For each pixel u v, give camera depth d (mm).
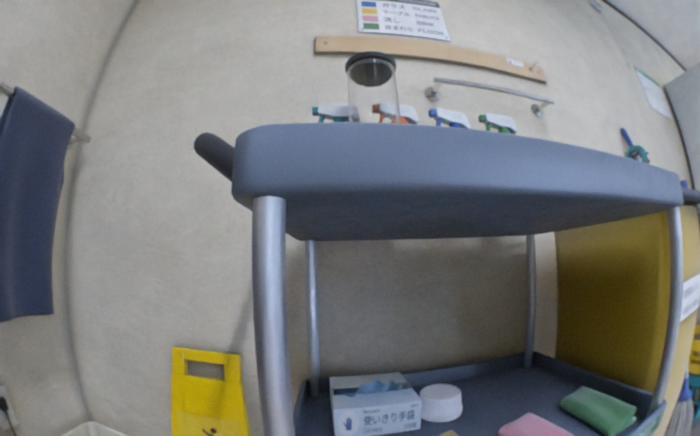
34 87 402
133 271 628
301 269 651
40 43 362
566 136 738
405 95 721
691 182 793
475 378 572
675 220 210
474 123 720
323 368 623
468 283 663
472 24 779
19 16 226
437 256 668
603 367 367
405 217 292
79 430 407
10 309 292
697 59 758
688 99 674
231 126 689
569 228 479
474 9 793
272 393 168
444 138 184
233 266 645
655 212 262
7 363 290
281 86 709
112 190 653
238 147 186
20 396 293
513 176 184
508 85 748
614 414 230
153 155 671
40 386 388
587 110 764
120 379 582
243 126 690
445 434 330
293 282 646
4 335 309
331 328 636
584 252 474
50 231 457
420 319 647
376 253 663
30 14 265
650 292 284
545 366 527
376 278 656
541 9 834
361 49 719
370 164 180
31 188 395
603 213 275
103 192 651
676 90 757
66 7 400
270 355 172
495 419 378
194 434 515
